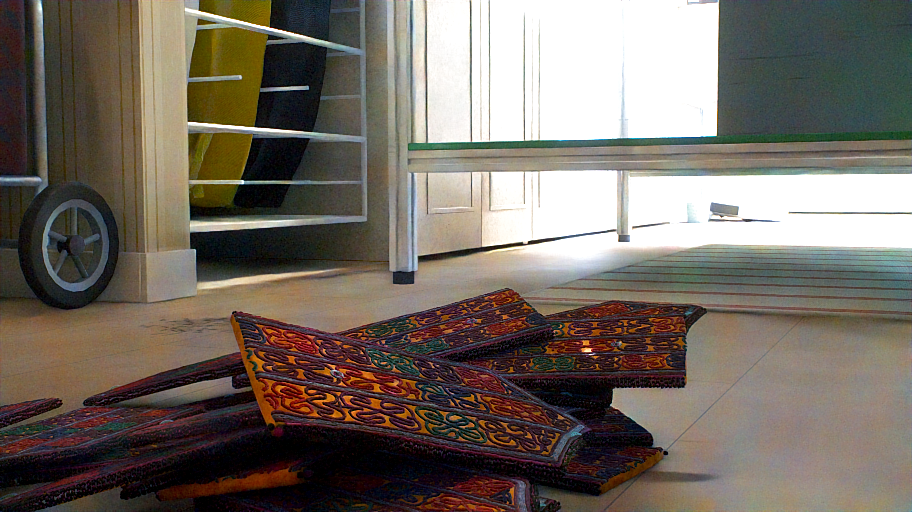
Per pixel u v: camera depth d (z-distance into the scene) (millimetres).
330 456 469
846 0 1912
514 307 688
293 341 483
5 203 1621
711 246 2751
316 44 2094
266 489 489
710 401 807
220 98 2050
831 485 582
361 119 2270
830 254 2415
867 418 748
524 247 2835
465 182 2544
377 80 2298
